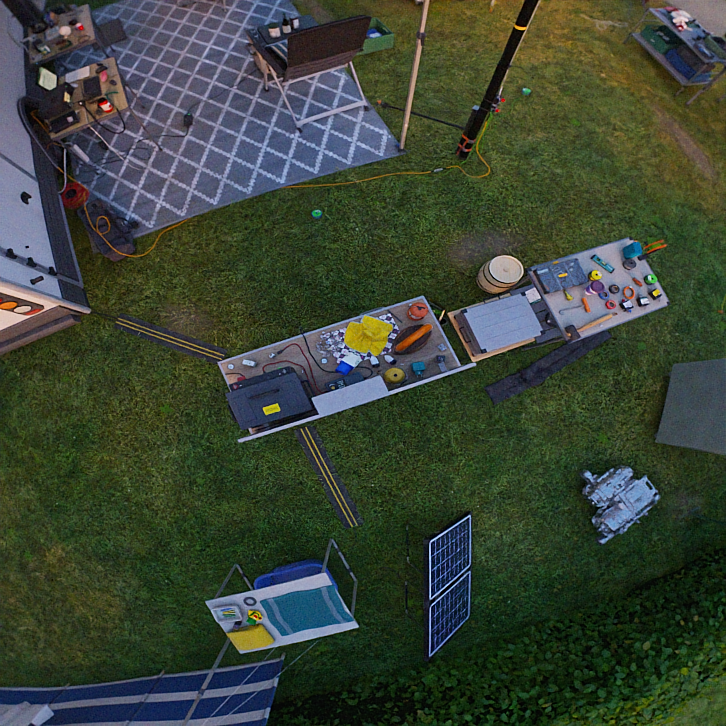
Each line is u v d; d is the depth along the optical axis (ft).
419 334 6.711
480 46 11.083
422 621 8.813
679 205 10.277
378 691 7.734
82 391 9.625
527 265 10.006
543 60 11.009
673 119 10.738
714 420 7.308
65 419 9.528
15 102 7.821
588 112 10.710
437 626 7.443
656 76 10.974
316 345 7.279
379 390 6.112
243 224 10.142
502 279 8.895
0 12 7.608
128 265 10.062
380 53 10.990
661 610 7.079
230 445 9.448
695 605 6.737
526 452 9.371
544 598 8.831
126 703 7.069
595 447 9.383
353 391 6.130
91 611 8.805
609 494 8.420
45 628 8.689
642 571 8.783
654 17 11.460
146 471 9.358
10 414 9.542
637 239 10.103
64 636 8.667
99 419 9.514
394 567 9.026
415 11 11.344
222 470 9.359
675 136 10.631
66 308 7.848
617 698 5.209
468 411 9.531
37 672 8.444
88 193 10.338
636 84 10.933
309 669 8.558
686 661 5.418
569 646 7.177
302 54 7.689
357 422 9.512
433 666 8.233
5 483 9.283
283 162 10.410
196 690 7.493
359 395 6.107
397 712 6.799
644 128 10.656
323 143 10.490
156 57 11.094
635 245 7.219
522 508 9.201
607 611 7.756
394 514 9.182
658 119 10.719
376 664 8.529
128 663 8.570
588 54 11.075
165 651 8.663
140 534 9.133
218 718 6.315
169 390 9.626
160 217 10.219
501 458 9.375
